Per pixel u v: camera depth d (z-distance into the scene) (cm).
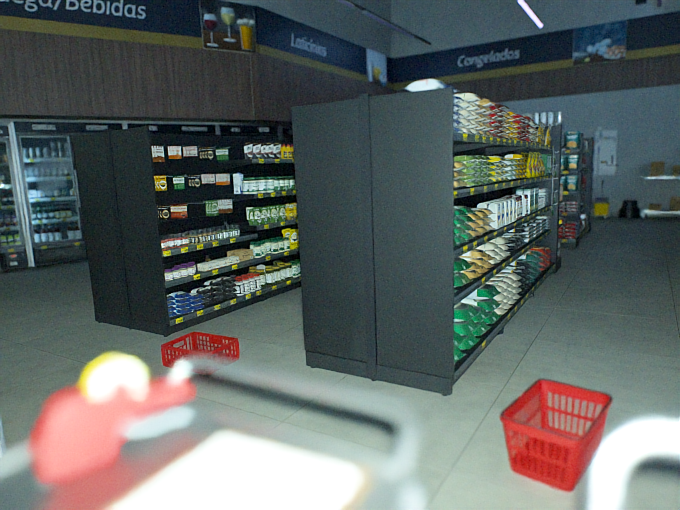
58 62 686.4
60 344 373.0
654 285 474.3
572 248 690.2
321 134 276.6
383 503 54.3
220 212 470.3
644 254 631.0
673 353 307.0
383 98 253.4
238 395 274.3
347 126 267.1
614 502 47.4
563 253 661.4
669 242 713.3
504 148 436.1
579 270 553.8
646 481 185.9
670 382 267.4
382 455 210.8
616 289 465.6
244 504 54.4
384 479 58.6
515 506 175.6
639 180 1046.2
